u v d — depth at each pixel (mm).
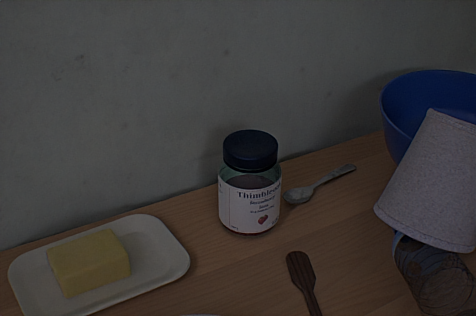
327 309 602
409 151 603
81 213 732
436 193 564
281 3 720
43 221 709
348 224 713
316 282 634
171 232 701
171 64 689
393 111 812
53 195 698
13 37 577
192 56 697
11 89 605
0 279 629
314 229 706
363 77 854
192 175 790
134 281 626
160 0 640
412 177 583
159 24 655
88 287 606
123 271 621
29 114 630
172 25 663
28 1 566
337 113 865
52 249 615
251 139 665
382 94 768
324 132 872
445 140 566
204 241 689
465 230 568
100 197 734
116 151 712
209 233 701
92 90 655
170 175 771
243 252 674
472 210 567
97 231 680
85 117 668
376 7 798
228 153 644
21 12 568
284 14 730
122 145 712
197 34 685
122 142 710
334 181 784
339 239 691
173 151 754
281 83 785
